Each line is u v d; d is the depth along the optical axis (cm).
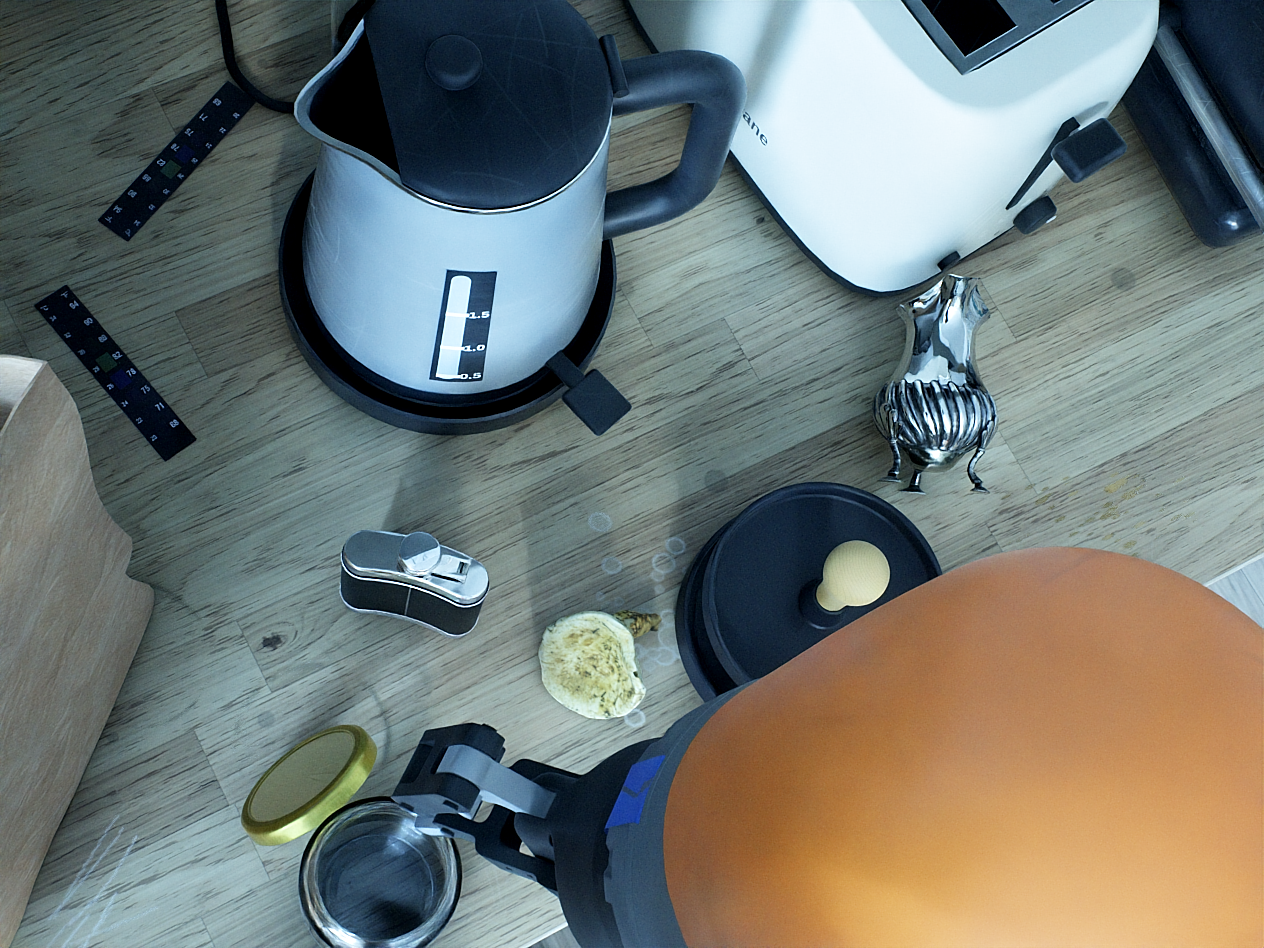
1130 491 103.5
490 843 58.6
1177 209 109.6
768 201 104.0
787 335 103.4
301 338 96.7
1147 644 32.9
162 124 101.6
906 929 31.9
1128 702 32.1
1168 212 109.5
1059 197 108.7
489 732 55.3
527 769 59.4
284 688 93.2
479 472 98.2
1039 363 105.2
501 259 83.6
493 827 58.9
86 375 96.6
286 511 96.0
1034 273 106.9
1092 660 32.7
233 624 93.8
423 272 84.8
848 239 99.7
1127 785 31.4
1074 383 105.1
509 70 80.5
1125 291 107.4
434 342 90.5
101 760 90.8
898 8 88.4
